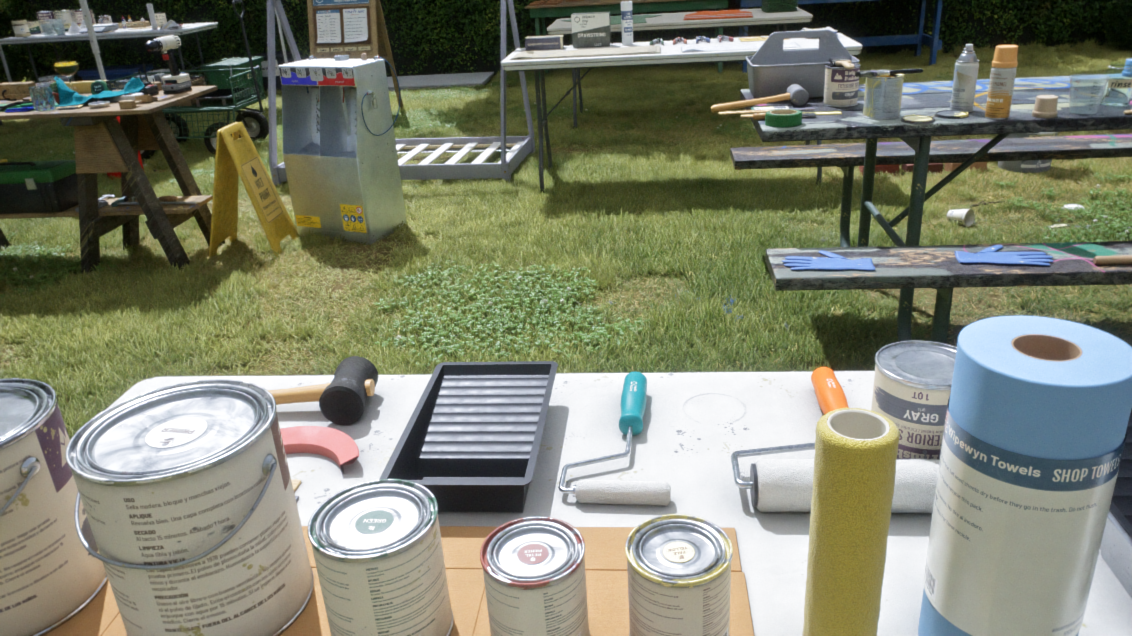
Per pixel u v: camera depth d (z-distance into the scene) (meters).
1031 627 0.639
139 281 3.810
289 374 2.935
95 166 3.759
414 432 1.015
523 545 0.725
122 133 3.778
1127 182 4.364
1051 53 7.976
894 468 0.620
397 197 4.331
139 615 0.728
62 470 0.795
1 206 4.014
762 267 3.480
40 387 0.835
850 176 3.553
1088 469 0.584
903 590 0.790
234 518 0.712
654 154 5.346
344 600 0.699
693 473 0.979
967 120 2.493
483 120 6.829
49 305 3.510
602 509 0.927
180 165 4.130
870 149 3.169
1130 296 3.086
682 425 1.076
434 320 3.200
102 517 0.691
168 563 0.699
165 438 0.736
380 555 0.678
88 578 0.827
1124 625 0.737
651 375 1.202
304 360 3.029
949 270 2.268
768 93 2.955
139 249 4.231
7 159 6.381
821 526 0.646
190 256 4.107
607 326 3.047
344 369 1.152
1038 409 0.573
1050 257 2.297
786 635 0.748
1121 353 0.596
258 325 3.316
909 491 0.866
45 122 7.970
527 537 0.735
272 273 3.864
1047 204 4.060
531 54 4.598
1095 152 3.334
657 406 1.123
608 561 0.842
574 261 3.664
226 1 9.193
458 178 5.076
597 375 1.211
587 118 6.588
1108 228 3.721
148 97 3.697
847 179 3.560
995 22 8.638
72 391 2.857
